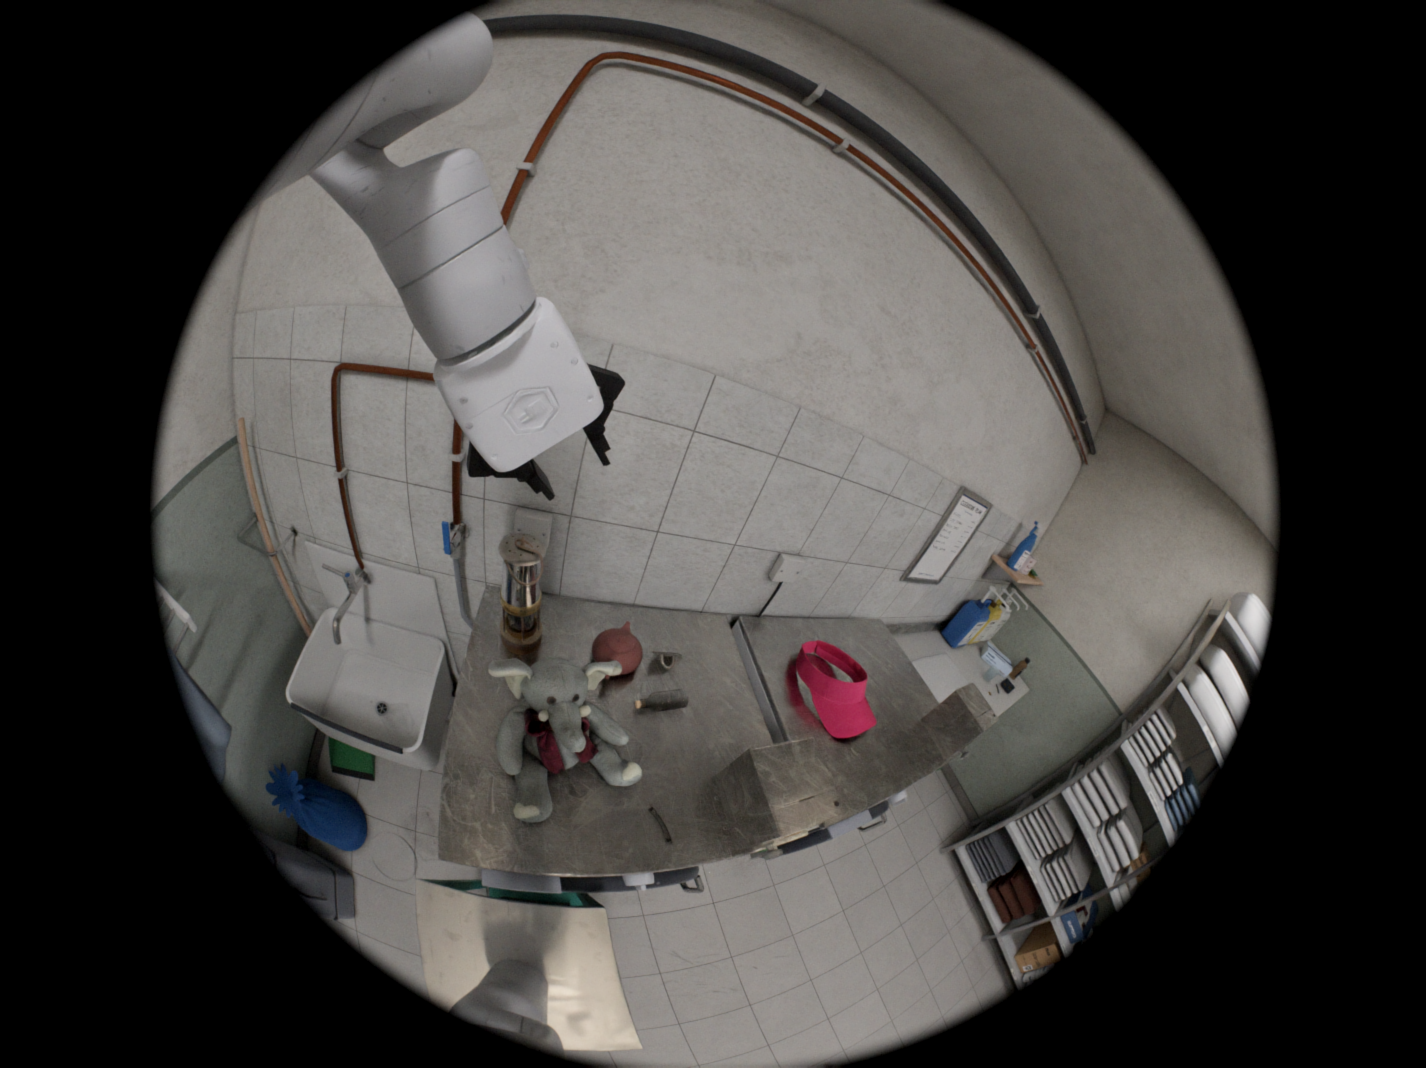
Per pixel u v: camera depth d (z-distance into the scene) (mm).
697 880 510
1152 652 640
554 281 454
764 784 389
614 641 621
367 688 631
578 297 483
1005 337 704
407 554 630
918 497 946
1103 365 802
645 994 318
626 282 490
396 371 408
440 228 81
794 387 676
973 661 1408
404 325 388
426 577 670
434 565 669
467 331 130
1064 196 271
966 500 1020
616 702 574
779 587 941
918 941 532
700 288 526
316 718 339
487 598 638
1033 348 708
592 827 354
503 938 155
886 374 703
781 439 728
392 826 511
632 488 706
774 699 711
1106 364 773
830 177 425
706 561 868
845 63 224
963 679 1238
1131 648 783
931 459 886
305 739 443
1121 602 920
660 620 805
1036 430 964
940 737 683
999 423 884
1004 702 1164
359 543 567
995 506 1132
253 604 340
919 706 812
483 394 172
